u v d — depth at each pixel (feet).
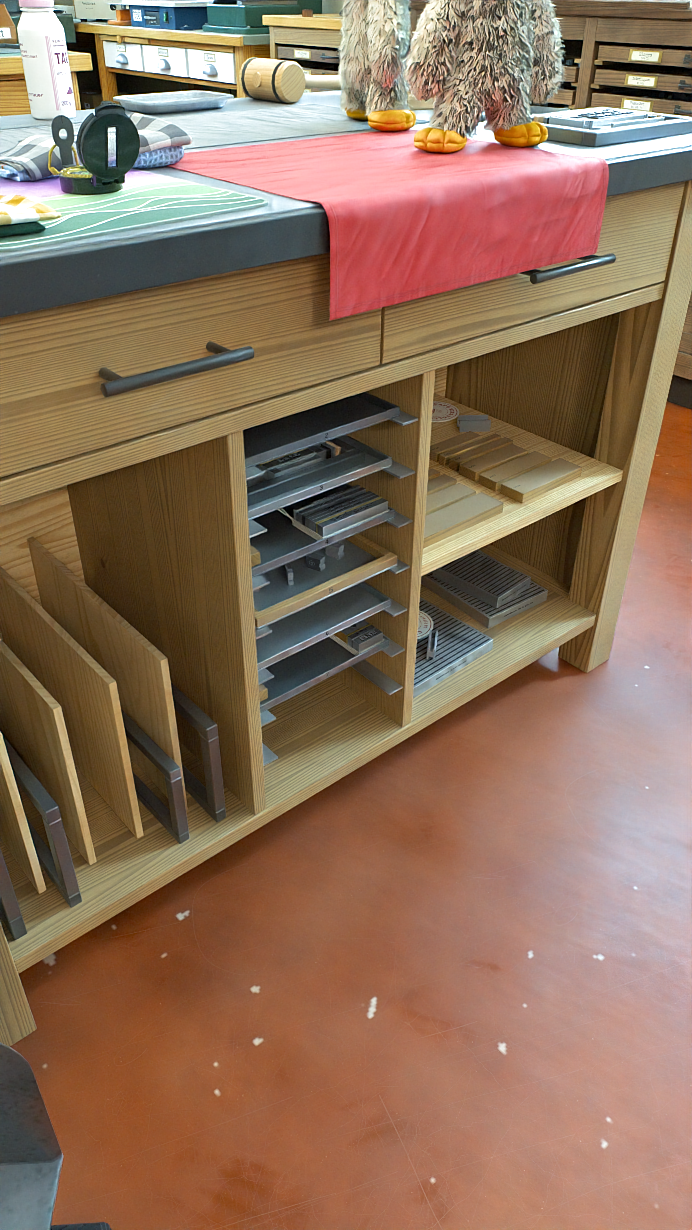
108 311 2.502
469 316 3.464
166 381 2.566
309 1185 3.209
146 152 3.112
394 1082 3.511
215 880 4.290
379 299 2.926
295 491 3.540
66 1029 3.677
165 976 3.876
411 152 3.493
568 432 5.153
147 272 2.387
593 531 5.129
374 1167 3.259
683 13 7.570
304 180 2.990
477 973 3.899
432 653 4.832
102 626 3.924
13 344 2.371
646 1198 3.183
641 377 4.525
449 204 2.942
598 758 4.983
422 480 3.745
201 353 2.758
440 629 5.080
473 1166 3.265
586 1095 3.476
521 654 5.019
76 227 2.380
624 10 7.930
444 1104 3.444
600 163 3.365
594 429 5.007
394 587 4.122
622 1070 3.556
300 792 4.170
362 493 3.899
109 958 3.945
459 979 3.875
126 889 3.707
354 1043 3.638
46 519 4.326
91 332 2.497
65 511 4.374
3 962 3.372
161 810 3.990
